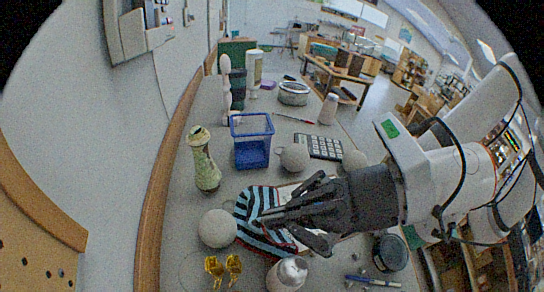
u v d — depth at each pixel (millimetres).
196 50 618
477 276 627
